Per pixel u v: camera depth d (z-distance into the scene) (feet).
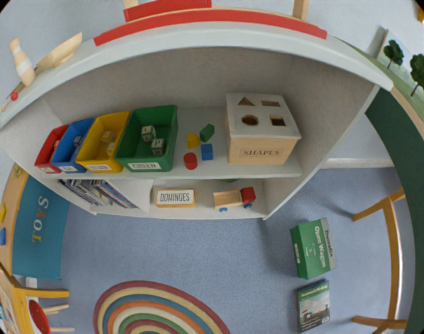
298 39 0.380
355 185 3.067
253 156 1.381
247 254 2.520
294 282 2.179
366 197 2.873
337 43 0.509
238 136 1.147
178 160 1.549
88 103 1.692
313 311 1.720
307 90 1.200
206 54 1.348
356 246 2.323
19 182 1.499
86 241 2.551
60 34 0.754
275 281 2.231
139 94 1.719
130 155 1.501
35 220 1.730
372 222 2.524
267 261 2.432
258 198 2.743
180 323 1.860
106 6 0.729
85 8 0.642
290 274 2.267
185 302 2.081
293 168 1.477
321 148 1.109
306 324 1.598
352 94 0.670
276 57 1.330
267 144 1.237
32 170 1.299
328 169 3.328
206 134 1.565
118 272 2.300
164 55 1.325
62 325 1.253
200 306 2.045
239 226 2.783
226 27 0.389
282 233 2.671
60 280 1.916
